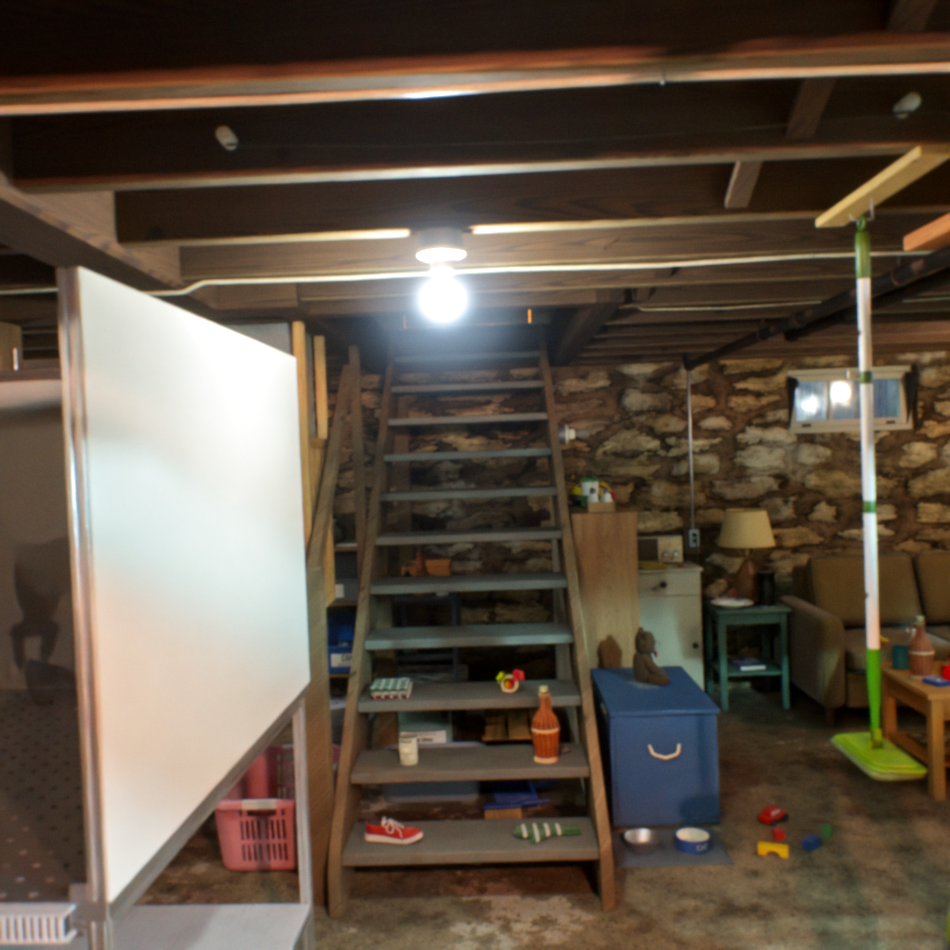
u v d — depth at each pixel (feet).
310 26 3.955
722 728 15.806
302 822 8.642
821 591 17.065
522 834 10.150
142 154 5.318
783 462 18.245
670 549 17.706
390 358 17.413
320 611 10.012
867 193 5.953
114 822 4.522
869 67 4.010
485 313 18.389
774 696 17.665
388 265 8.141
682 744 11.822
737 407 18.164
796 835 11.408
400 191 6.750
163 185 5.412
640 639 13.071
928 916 9.365
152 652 5.060
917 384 18.165
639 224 6.824
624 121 5.242
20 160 5.337
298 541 8.474
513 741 15.538
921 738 13.331
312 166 5.295
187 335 5.787
